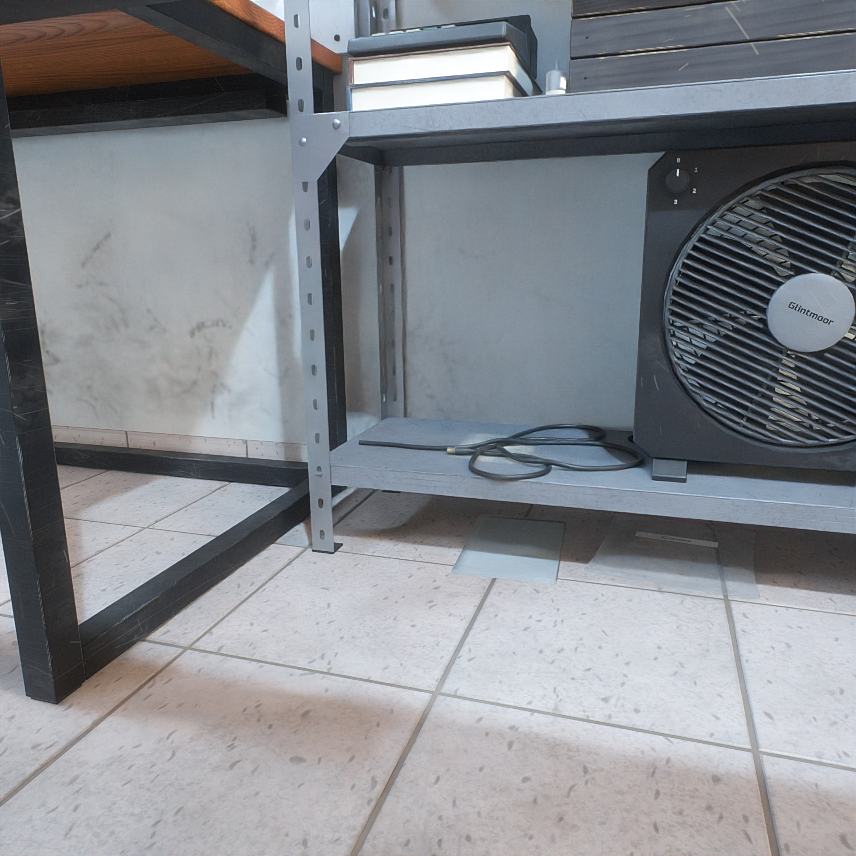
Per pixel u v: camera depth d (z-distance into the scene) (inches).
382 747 25.39
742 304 35.32
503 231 47.76
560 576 38.69
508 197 47.18
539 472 37.86
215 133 52.63
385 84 35.82
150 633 33.34
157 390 59.33
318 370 39.58
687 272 35.60
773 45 31.10
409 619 34.30
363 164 49.71
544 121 33.26
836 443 35.52
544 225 46.86
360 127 36.00
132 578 39.12
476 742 25.59
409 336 51.45
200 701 28.17
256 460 55.42
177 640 32.70
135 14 31.52
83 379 61.46
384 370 51.73
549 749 25.18
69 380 61.96
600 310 46.95
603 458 41.25
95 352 60.43
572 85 33.91
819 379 36.87
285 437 56.52
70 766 24.67
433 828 21.78
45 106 53.17
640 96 31.81
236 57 38.37
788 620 33.79
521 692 28.47
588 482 36.95
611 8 32.70
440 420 51.32
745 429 36.41
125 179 55.83
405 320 51.28
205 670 30.28
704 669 29.90
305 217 37.82
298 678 29.61
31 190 58.79
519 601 35.94
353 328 52.66
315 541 42.12
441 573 39.22
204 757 25.01
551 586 37.52
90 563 41.14
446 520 47.08
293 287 53.43
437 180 48.37
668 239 35.43
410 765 24.48
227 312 55.64
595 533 44.57
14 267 24.95
